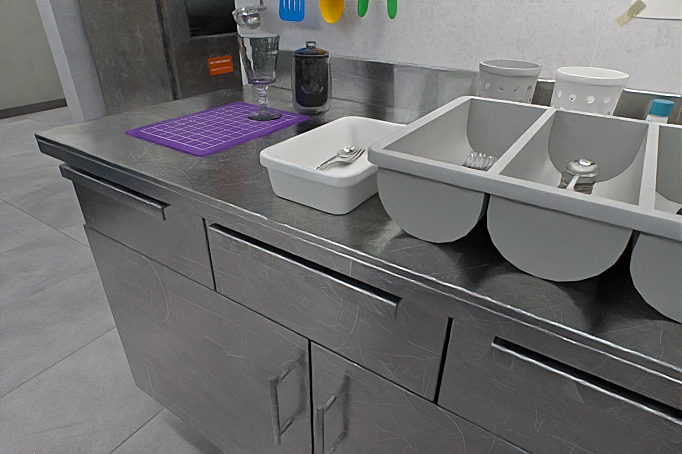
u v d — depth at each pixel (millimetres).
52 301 1729
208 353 854
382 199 496
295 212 548
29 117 3961
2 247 2066
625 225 351
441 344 501
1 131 3594
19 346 1517
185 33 2259
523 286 421
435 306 443
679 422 348
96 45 2548
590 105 679
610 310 392
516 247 431
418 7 912
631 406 365
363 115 952
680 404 344
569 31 783
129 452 1185
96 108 2779
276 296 645
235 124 868
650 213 343
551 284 425
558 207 375
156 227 760
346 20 1015
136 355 1089
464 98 677
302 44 1109
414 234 497
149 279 864
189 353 904
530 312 388
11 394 1344
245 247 579
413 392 567
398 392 579
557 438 464
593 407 385
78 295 1764
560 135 633
